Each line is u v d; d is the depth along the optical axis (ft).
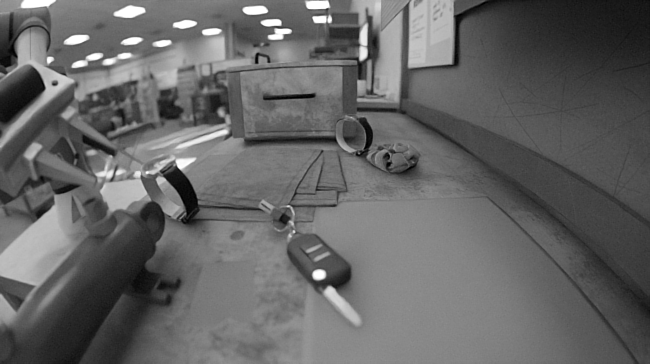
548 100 0.849
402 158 1.156
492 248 0.662
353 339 0.424
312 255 0.590
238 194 0.928
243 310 0.477
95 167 9.869
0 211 4.351
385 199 0.976
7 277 0.433
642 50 0.307
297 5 17.836
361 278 0.585
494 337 0.387
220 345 0.386
